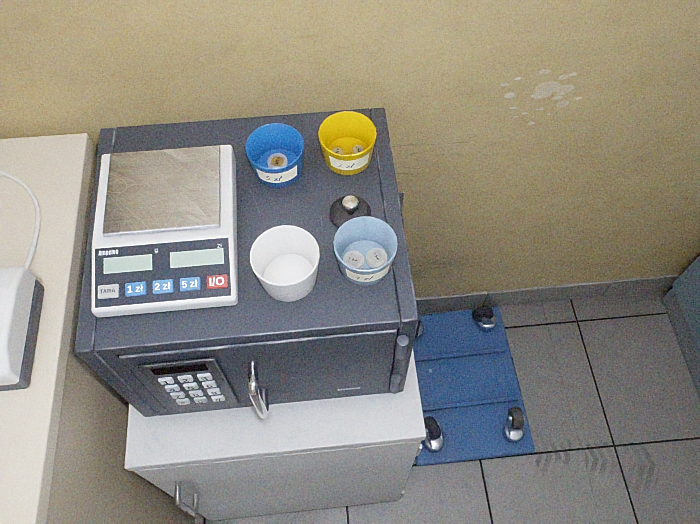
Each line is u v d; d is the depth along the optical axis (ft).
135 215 2.261
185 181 2.331
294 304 2.244
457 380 4.925
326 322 2.211
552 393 4.951
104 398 2.962
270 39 2.678
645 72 3.081
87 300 2.254
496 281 4.942
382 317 2.219
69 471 2.524
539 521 4.509
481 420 4.776
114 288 2.179
